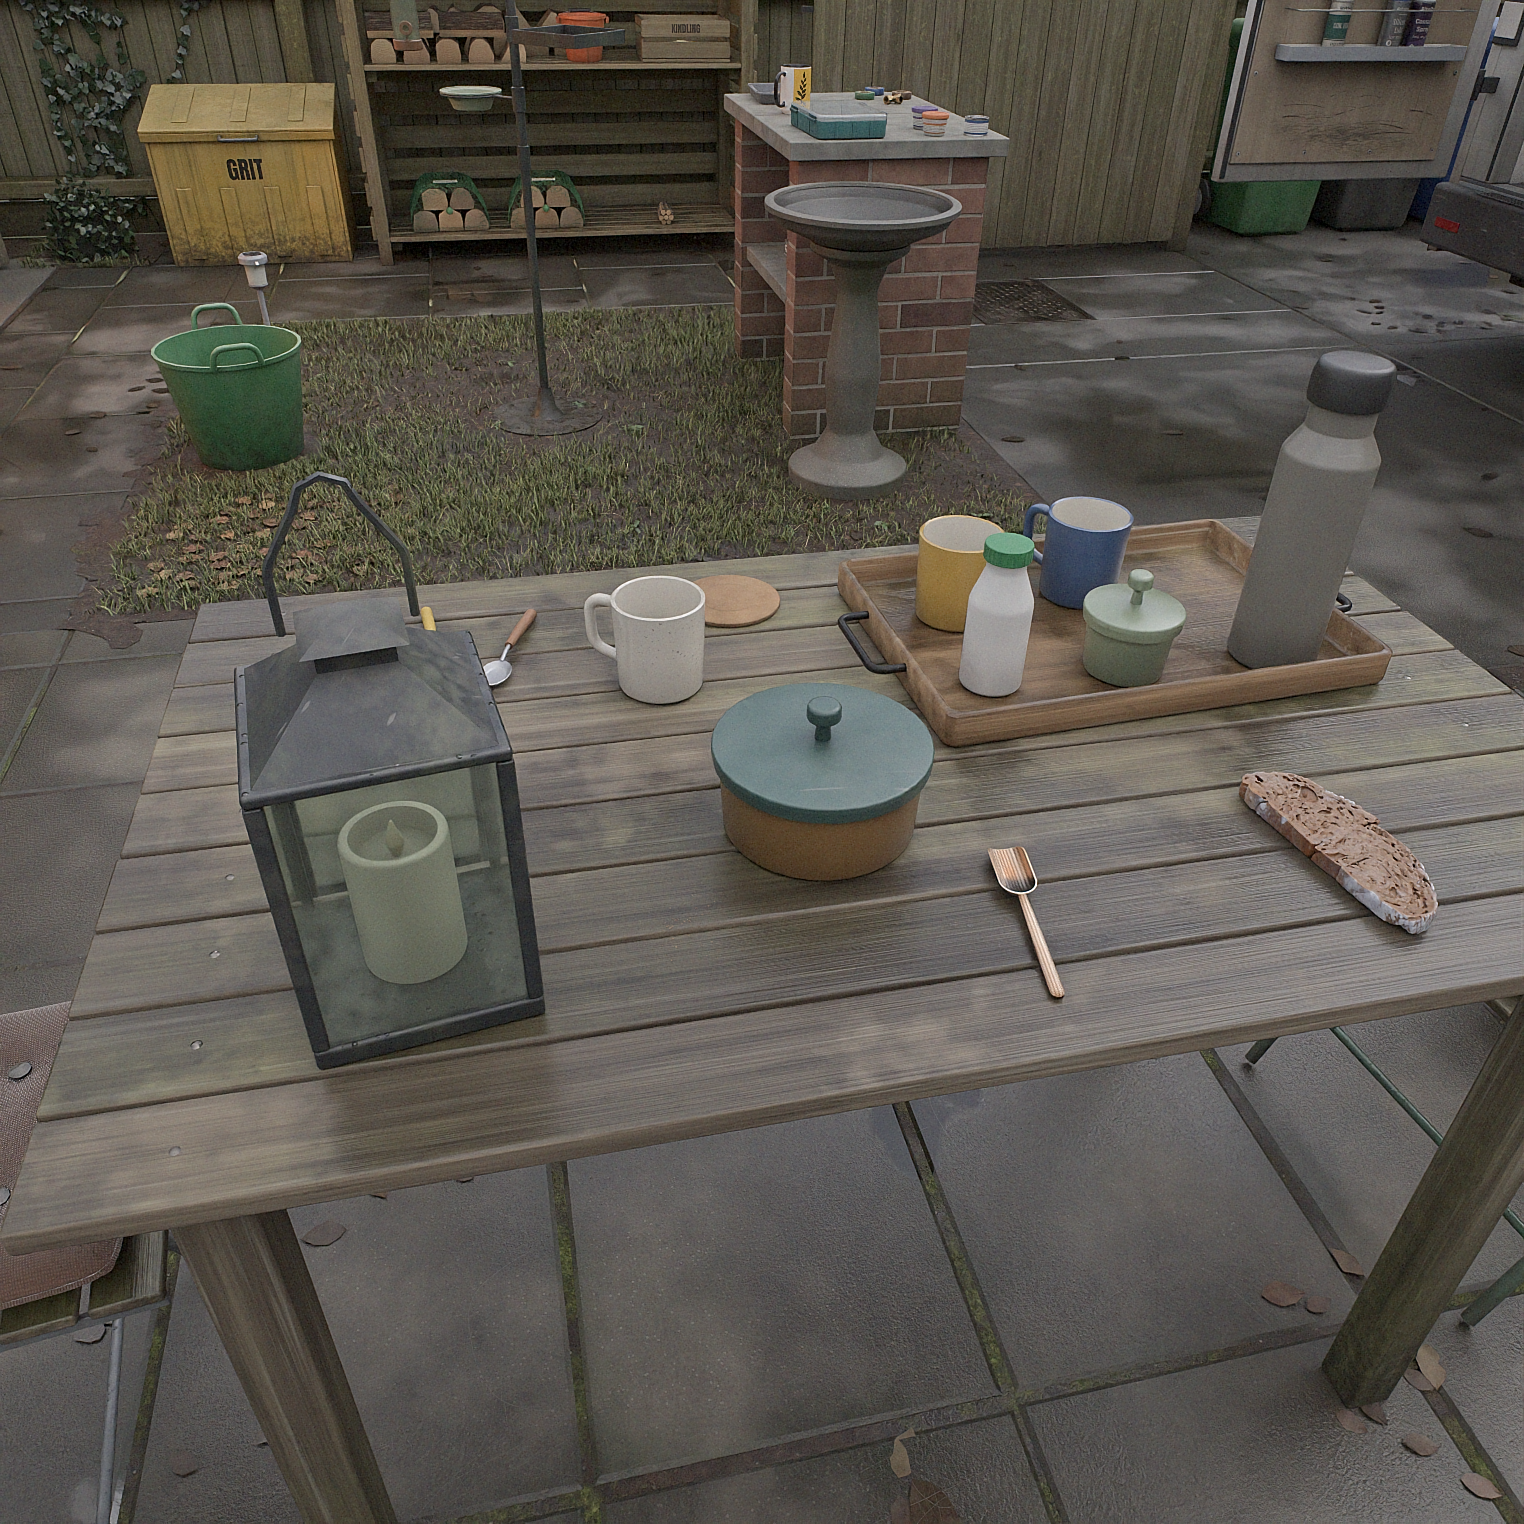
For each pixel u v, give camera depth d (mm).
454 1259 1444
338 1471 942
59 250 5071
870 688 1105
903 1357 1357
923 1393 1324
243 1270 779
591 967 815
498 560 2934
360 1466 970
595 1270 1436
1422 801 981
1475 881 902
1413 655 1170
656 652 1038
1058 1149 1586
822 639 1175
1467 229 4165
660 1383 1329
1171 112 5184
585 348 4250
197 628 1170
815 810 836
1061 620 1199
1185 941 849
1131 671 1085
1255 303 4912
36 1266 884
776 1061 752
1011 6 4814
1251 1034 791
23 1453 1258
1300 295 5021
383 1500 1048
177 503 3167
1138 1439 1289
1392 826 954
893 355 3533
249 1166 684
